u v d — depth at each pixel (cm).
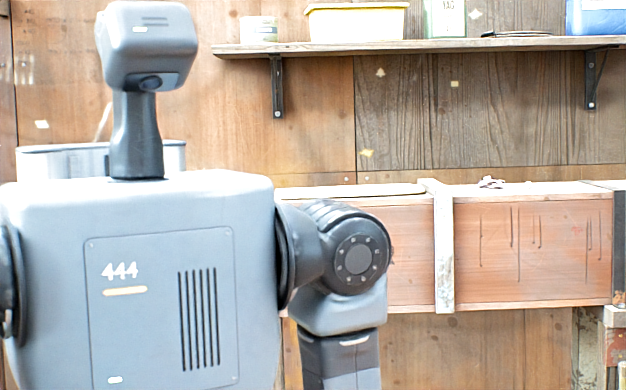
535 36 237.4
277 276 104.3
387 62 259.4
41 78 257.9
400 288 208.9
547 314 268.2
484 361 269.4
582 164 271.8
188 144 260.8
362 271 106.0
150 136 98.4
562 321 268.6
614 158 263.6
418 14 258.1
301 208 111.0
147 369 94.6
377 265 106.8
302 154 261.7
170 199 94.3
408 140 261.9
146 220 93.3
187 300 95.9
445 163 262.8
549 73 260.6
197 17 256.9
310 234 102.9
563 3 258.5
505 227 207.9
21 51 257.0
